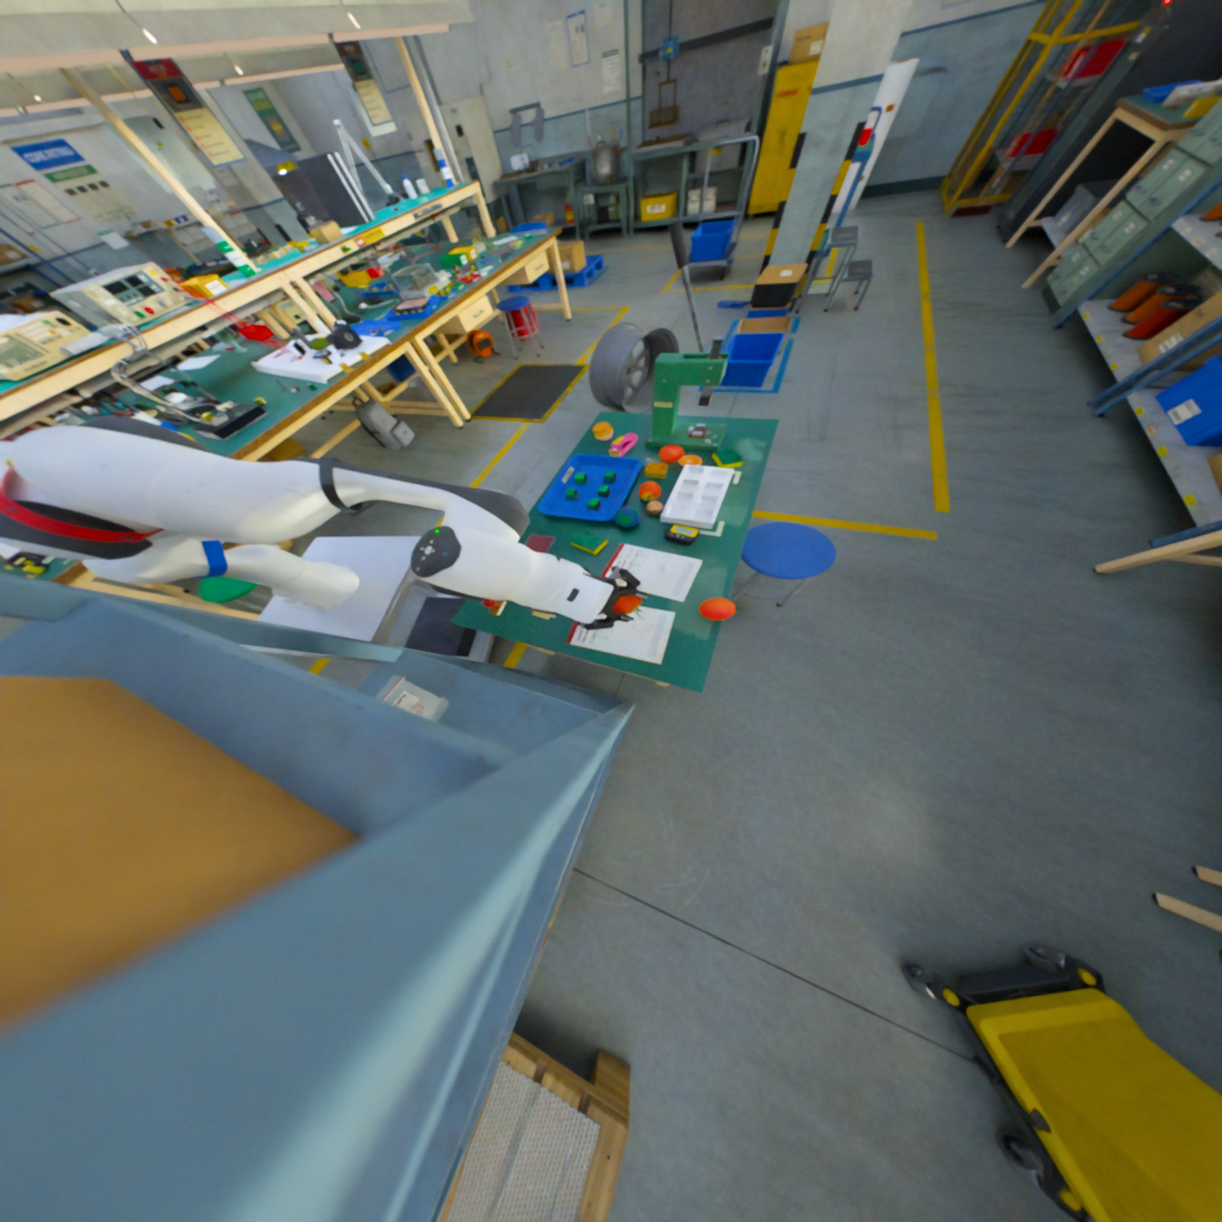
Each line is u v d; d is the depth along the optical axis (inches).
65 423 66.74
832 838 38.77
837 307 107.05
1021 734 41.39
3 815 4.01
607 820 42.87
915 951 33.33
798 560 40.40
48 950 2.94
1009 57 121.82
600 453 39.72
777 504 66.88
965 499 61.01
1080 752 39.65
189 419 63.89
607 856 40.91
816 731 44.78
